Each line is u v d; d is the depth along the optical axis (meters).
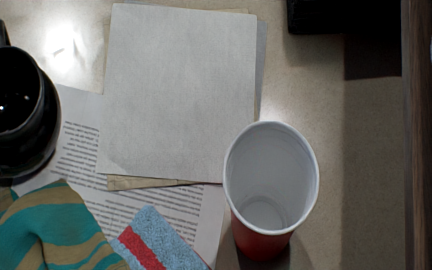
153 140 0.898
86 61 0.931
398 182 0.897
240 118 0.911
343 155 0.905
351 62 0.944
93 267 0.818
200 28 0.948
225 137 0.903
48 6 0.953
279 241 0.793
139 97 0.915
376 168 0.901
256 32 0.949
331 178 0.895
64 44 0.937
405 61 0.609
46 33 0.941
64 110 0.909
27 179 0.880
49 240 0.829
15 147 0.829
